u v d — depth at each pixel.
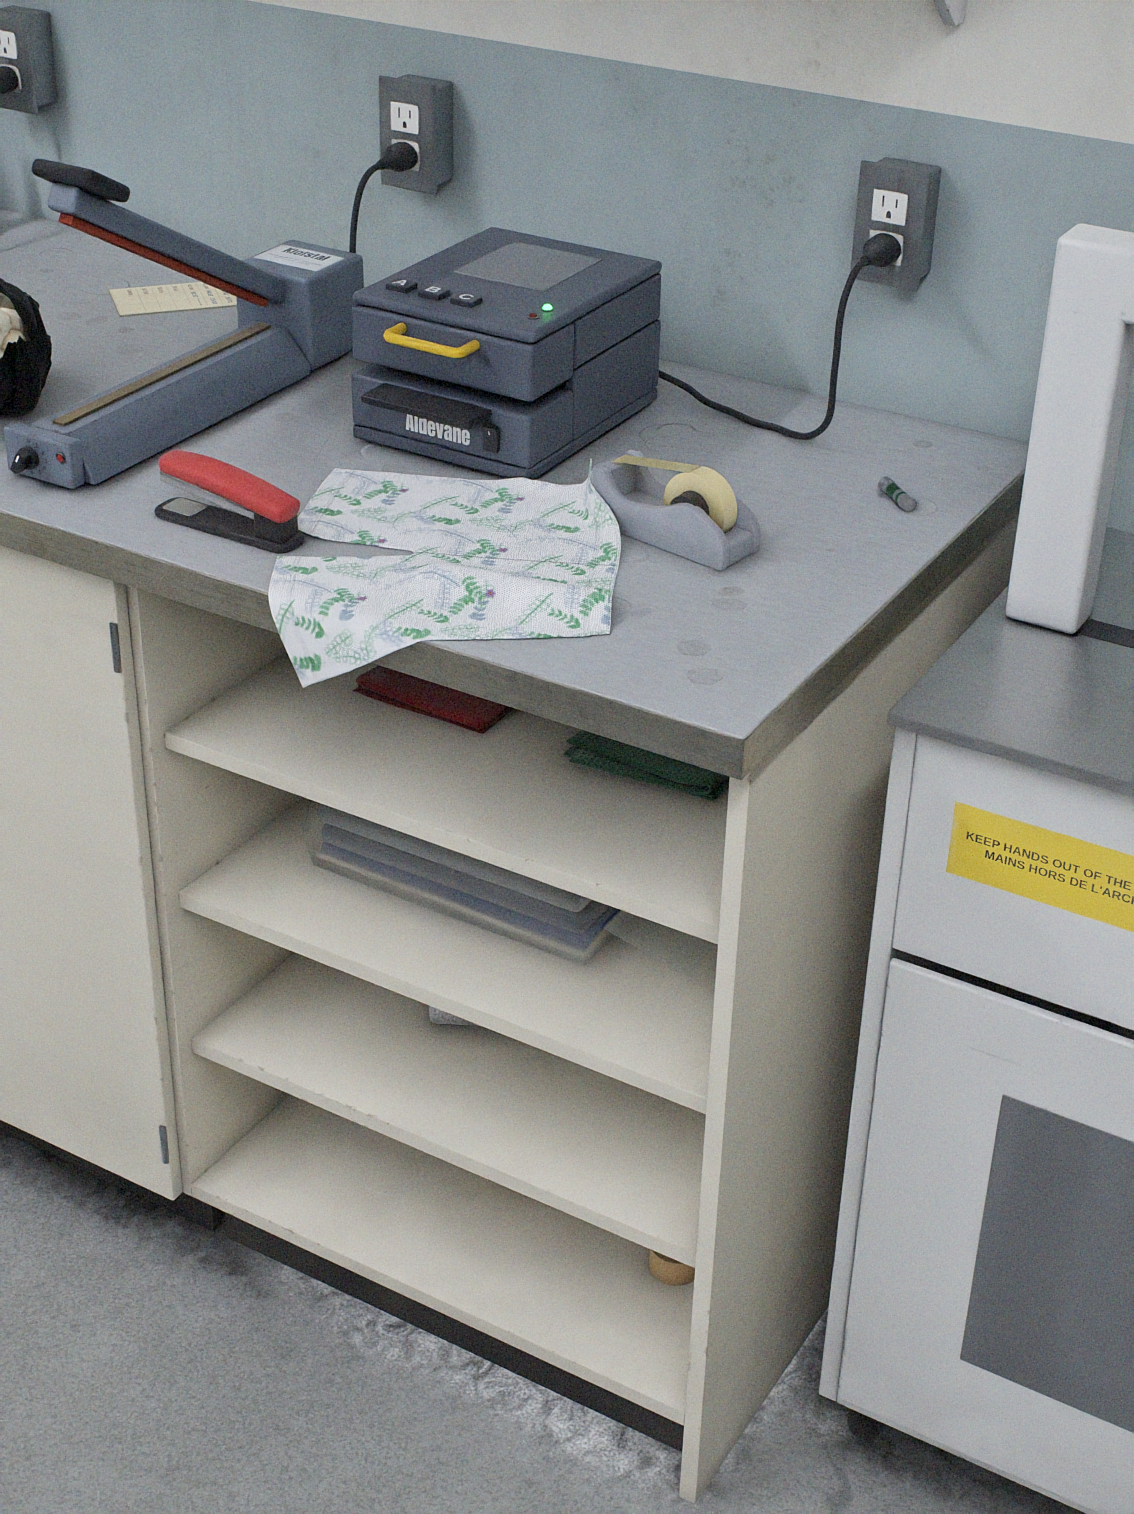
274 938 2.122
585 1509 2.130
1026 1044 1.839
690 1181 2.092
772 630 1.785
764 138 2.137
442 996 2.033
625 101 2.198
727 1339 2.076
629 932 2.123
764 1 2.075
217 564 1.871
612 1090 2.205
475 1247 2.271
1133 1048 1.784
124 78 2.521
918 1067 1.912
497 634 1.766
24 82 2.540
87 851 2.152
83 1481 2.149
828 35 2.057
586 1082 2.215
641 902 1.850
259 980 2.349
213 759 2.053
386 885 2.185
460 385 2.040
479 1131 2.148
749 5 2.084
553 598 1.795
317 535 1.915
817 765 1.834
